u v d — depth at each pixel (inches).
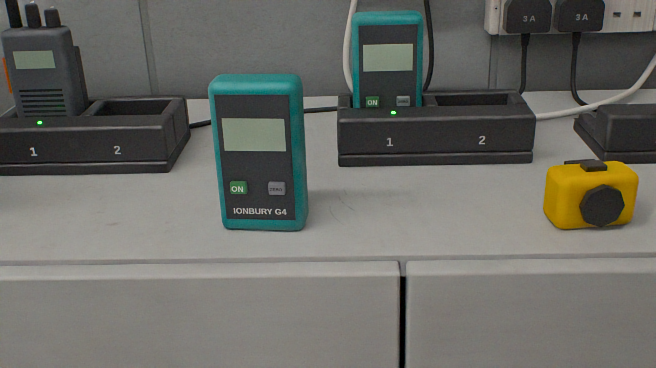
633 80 32.80
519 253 18.92
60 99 25.32
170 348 19.58
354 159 24.61
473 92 26.38
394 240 19.79
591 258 18.74
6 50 24.65
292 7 31.89
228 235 20.39
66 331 19.45
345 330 19.15
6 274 18.95
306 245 19.69
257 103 18.79
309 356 19.55
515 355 19.33
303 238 20.08
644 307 18.56
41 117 25.31
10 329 19.48
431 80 33.09
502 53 32.46
